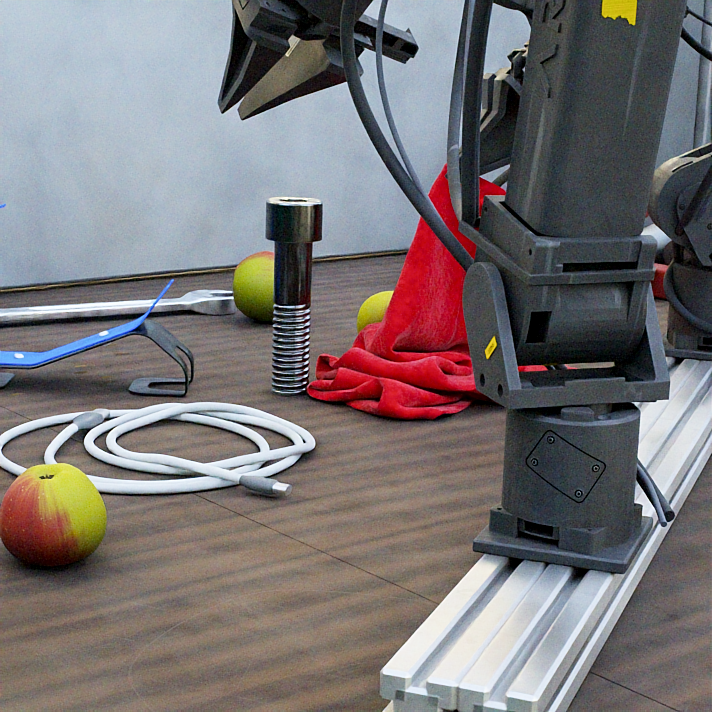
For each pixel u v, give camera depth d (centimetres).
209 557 77.2
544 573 67.7
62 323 132.3
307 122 163.4
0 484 87.7
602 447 68.2
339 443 98.5
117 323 133.1
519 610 63.4
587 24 63.3
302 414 105.2
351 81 73.3
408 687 57.1
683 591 74.7
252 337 129.3
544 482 68.7
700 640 68.8
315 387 108.8
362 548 79.3
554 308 68.1
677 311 111.2
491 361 69.0
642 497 78.9
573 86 64.4
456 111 85.5
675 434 93.2
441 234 73.1
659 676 64.9
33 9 140.7
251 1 90.5
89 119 146.5
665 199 109.2
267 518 83.5
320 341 128.6
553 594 65.4
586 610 63.6
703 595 74.3
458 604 63.8
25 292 145.8
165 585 73.3
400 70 170.4
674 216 109.4
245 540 79.9
